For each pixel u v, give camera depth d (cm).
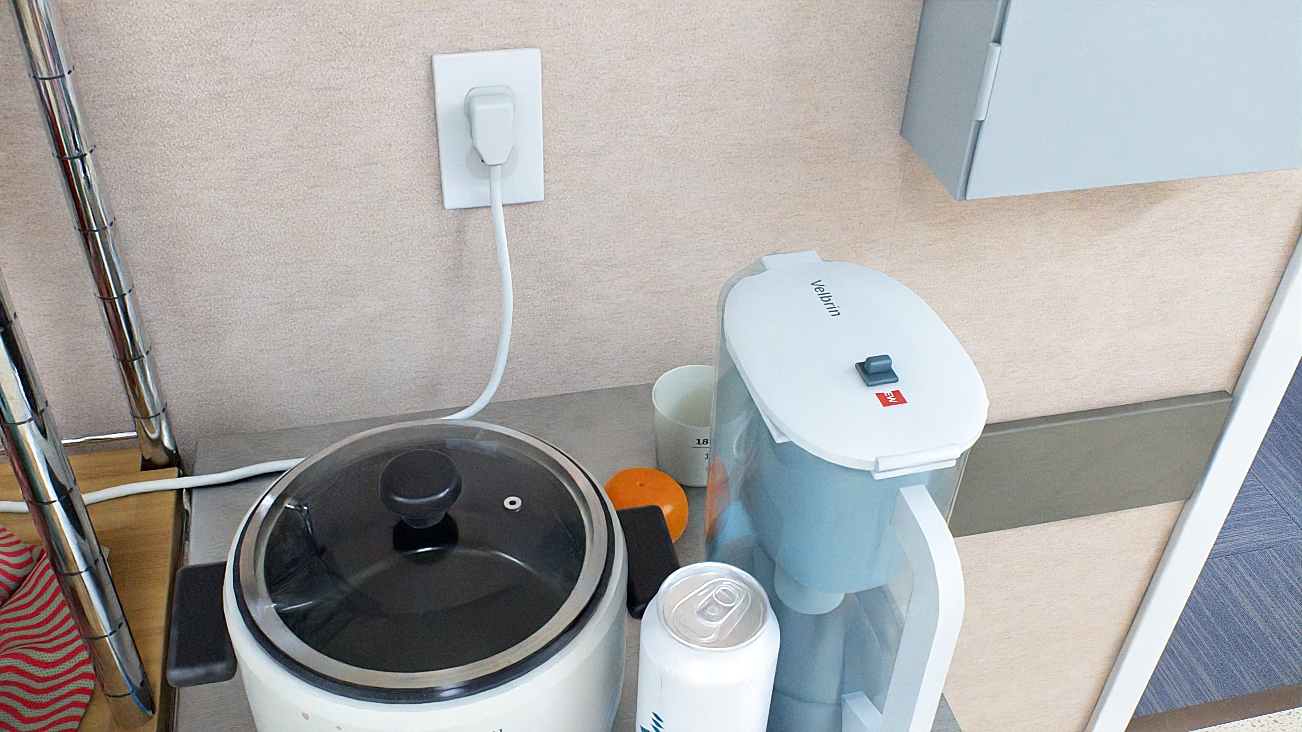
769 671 56.3
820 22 82.1
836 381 56.4
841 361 57.6
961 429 54.7
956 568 52.4
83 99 73.5
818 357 57.8
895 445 53.6
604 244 89.2
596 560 61.4
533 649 57.0
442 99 78.5
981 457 111.8
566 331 93.3
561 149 83.5
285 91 76.2
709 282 93.6
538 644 57.3
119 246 76.1
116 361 80.7
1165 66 78.2
